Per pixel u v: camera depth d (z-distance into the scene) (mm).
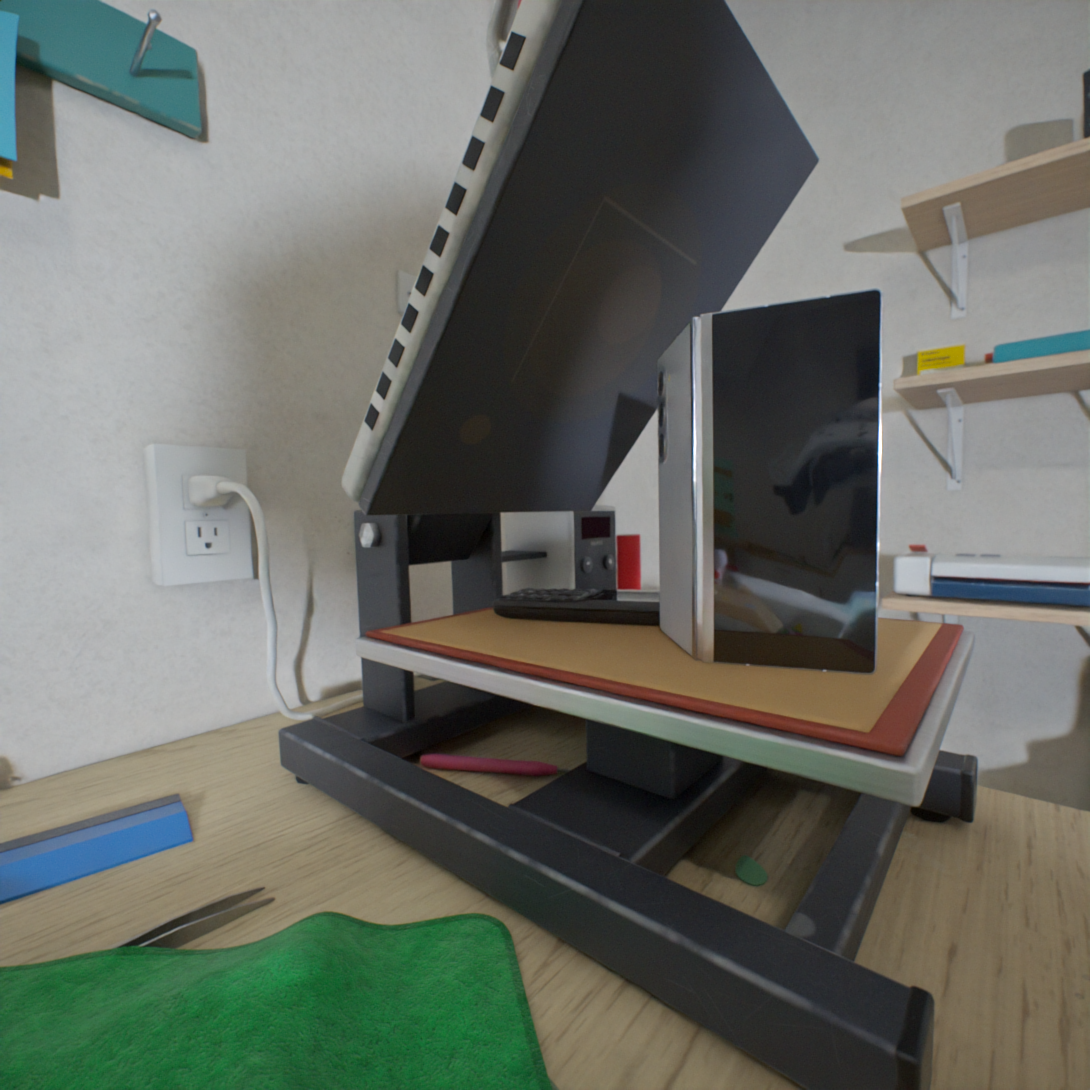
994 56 982
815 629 241
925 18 1041
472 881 277
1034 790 1018
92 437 446
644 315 365
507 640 318
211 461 484
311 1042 190
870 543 230
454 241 266
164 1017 191
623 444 462
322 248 587
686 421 268
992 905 268
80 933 262
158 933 253
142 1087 166
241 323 529
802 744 179
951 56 1021
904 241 1088
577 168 262
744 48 272
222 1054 178
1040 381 862
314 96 575
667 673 245
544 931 258
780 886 285
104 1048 181
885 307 1117
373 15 623
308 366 580
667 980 206
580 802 304
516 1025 206
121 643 464
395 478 328
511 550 584
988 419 1024
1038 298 969
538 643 309
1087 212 921
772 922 260
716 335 248
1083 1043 196
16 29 364
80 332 438
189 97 474
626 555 669
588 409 399
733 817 351
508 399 341
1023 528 1003
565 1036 205
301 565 582
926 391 920
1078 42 906
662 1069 192
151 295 473
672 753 301
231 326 522
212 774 425
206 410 508
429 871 304
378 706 448
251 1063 175
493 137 245
